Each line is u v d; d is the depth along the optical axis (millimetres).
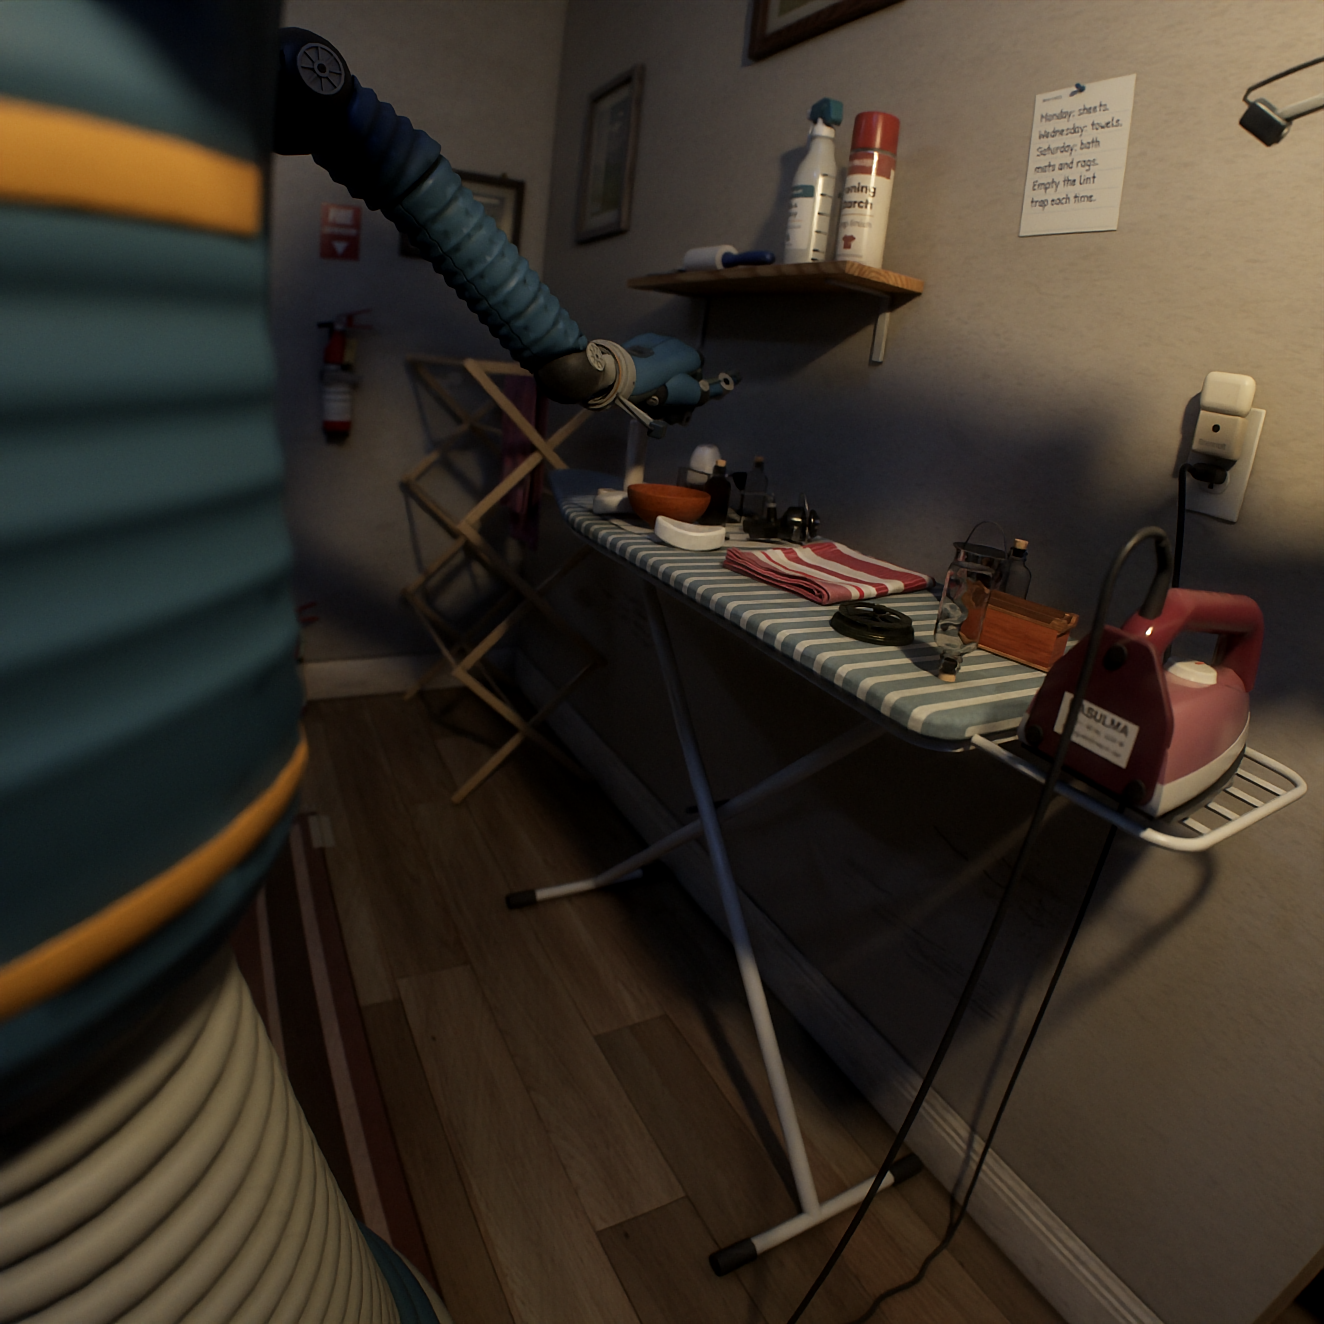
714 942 1618
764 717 1481
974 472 1003
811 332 1262
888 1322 894
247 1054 419
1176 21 659
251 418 236
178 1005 358
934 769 1112
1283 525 663
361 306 2110
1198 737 479
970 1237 1016
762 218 1341
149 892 237
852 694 658
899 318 1087
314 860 1698
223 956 412
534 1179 1064
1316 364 614
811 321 1259
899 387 1104
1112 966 863
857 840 1272
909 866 1168
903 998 1192
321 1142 1060
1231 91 630
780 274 1088
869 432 1170
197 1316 349
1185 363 731
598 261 1953
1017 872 522
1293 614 663
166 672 224
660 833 1868
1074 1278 881
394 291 2136
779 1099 1073
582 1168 1092
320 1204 492
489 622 2673
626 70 1690
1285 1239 655
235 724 267
